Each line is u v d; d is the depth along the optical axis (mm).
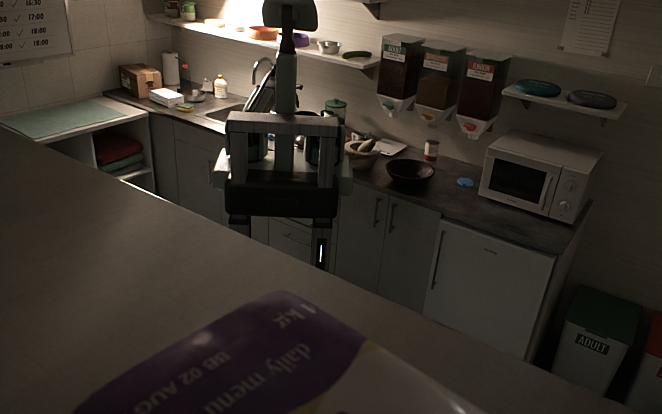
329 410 423
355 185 2837
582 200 2492
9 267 743
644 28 2378
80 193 945
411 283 2870
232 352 466
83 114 3343
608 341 2579
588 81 2578
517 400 603
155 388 422
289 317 516
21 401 549
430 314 2824
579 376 2744
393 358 489
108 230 846
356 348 488
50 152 1085
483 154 3006
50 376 581
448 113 2938
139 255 793
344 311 716
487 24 2739
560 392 618
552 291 2479
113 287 723
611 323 2645
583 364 2703
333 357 476
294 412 416
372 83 3230
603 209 2756
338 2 3158
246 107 2406
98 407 409
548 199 2486
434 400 446
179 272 764
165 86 3904
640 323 2865
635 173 2612
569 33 2546
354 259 3033
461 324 2737
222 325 500
